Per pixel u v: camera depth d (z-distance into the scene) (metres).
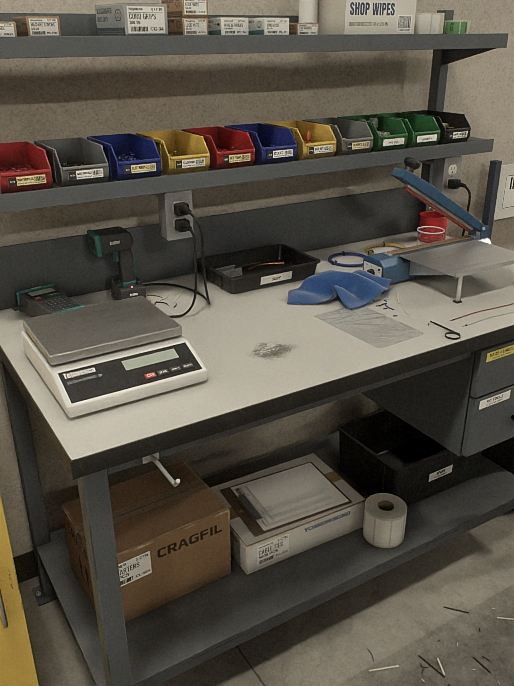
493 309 1.673
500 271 1.939
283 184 2.060
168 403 1.255
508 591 2.033
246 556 1.800
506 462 2.339
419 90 2.205
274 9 1.843
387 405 1.922
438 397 1.731
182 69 1.769
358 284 1.744
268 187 2.036
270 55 1.885
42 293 1.645
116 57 1.671
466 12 2.191
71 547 1.781
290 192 2.084
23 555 2.045
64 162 1.595
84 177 1.446
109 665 1.333
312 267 1.875
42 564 1.963
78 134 1.690
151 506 1.748
